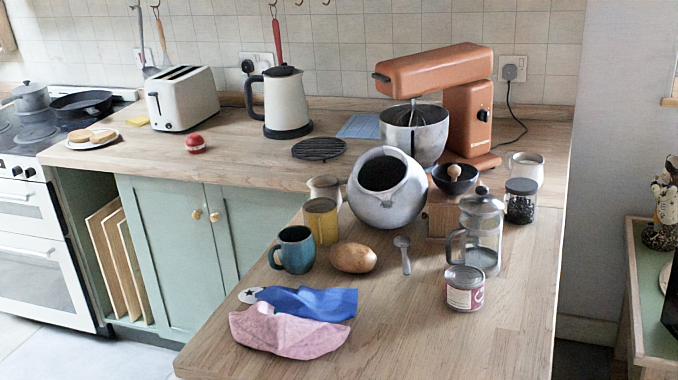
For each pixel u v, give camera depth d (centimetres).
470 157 167.2
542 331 108.1
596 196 204.0
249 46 226.0
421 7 195.3
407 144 154.5
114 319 247.3
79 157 203.4
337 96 221.8
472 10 189.8
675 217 179.3
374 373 102.4
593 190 203.4
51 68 269.4
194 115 216.5
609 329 223.8
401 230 143.0
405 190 135.4
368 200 136.6
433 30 197.3
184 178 188.2
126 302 239.4
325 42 213.6
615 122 190.4
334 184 147.5
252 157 190.6
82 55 259.1
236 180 180.5
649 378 152.3
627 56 180.3
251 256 198.4
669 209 178.5
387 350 107.1
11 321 275.2
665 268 175.8
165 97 208.4
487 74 158.4
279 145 197.6
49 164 209.0
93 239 228.9
